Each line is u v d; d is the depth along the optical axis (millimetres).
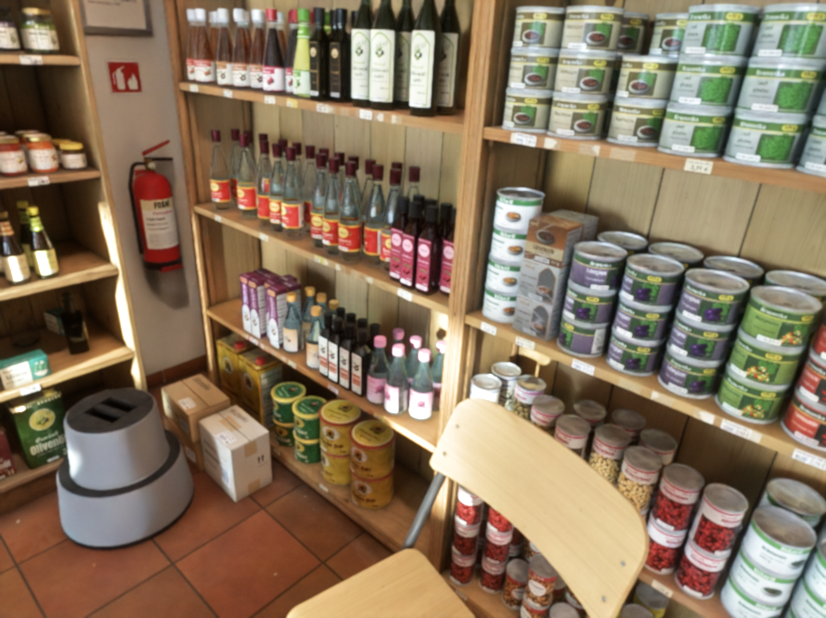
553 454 922
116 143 2185
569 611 1467
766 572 1025
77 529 1769
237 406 2137
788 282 1001
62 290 2195
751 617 1072
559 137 1048
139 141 2247
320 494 2059
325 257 1626
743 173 854
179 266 2354
